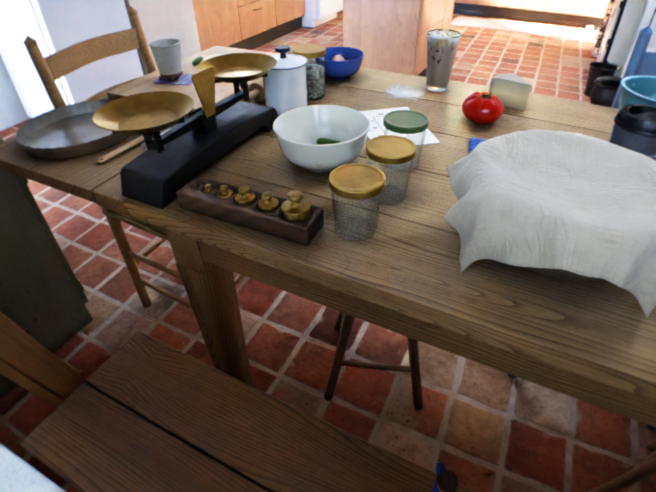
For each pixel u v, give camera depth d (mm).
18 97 2930
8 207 1183
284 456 738
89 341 1493
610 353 521
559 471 1132
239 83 908
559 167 629
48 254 1336
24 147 937
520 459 1161
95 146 945
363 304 749
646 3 2910
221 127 893
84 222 2041
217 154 866
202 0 3407
